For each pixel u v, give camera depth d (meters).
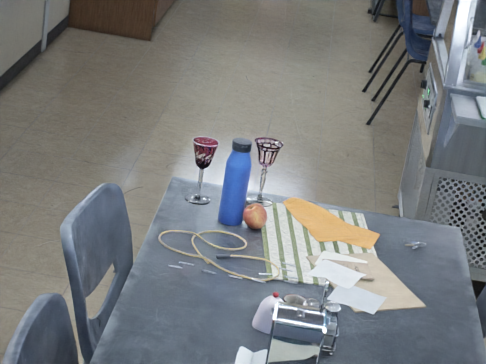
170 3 8.133
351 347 2.630
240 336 2.599
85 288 2.903
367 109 6.890
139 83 6.679
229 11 8.704
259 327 2.633
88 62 6.913
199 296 2.749
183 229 3.095
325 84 7.253
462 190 4.421
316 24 8.743
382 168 5.958
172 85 6.741
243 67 7.329
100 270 3.058
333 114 6.694
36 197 4.944
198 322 2.630
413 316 2.823
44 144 5.541
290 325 2.397
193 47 7.592
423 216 4.463
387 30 8.920
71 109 6.074
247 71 7.257
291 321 2.401
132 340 2.510
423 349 2.674
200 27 8.115
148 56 7.231
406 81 7.615
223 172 5.558
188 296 2.741
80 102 6.202
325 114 6.671
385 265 3.078
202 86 6.813
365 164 5.976
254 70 7.303
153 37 7.672
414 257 3.156
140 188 5.213
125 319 2.591
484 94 4.259
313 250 3.087
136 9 7.503
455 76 4.271
